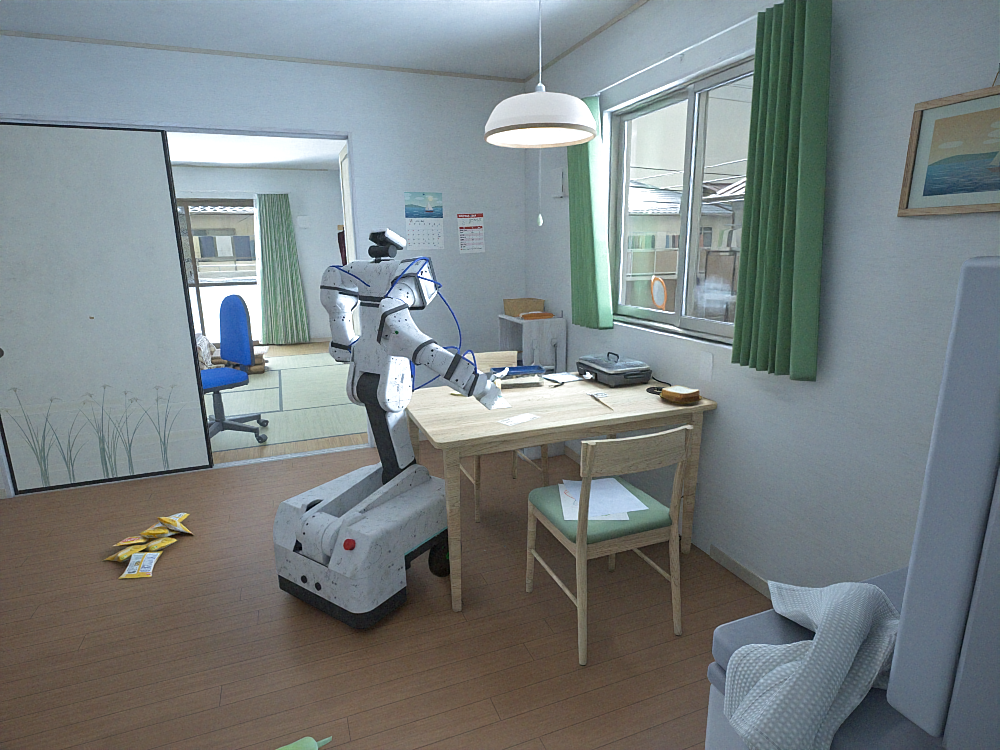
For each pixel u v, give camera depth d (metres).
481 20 2.704
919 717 0.290
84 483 3.290
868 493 1.737
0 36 2.730
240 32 2.804
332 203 7.872
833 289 1.780
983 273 0.245
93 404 3.222
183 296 3.269
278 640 1.965
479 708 1.662
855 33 1.636
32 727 1.622
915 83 1.499
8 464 3.135
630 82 2.645
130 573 2.361
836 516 1.849
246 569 2.404
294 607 2.144
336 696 1.716
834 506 1.853
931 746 0.310
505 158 3.752
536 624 2.026
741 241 1.983
